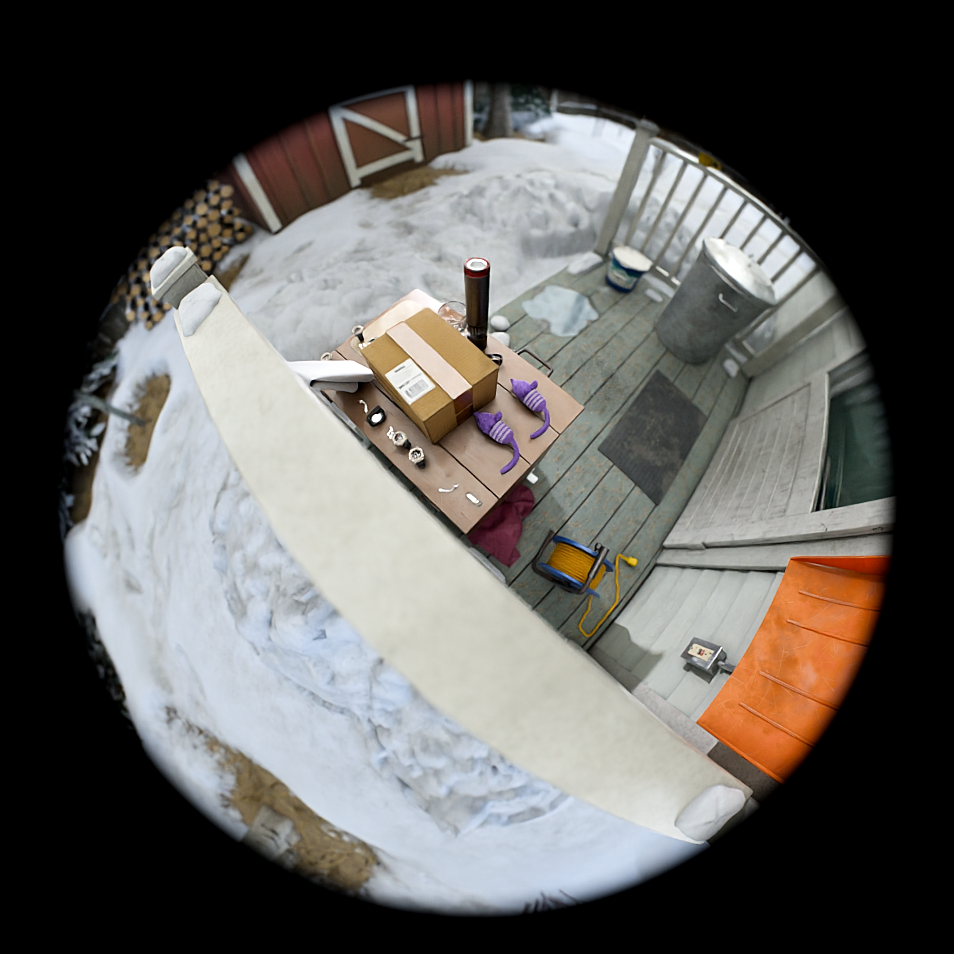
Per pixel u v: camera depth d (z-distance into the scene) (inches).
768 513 23.76
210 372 9.49
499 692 7.33
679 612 30.04
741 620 20.20
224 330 9.98
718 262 27.57
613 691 7.25
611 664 33.68
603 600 42.54
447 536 8.20
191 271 9.86
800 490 19.68
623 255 46.71
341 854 29.03
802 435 23.16
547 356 50.47
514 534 42.92
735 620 20.90
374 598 7.84
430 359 21.76
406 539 8.15
